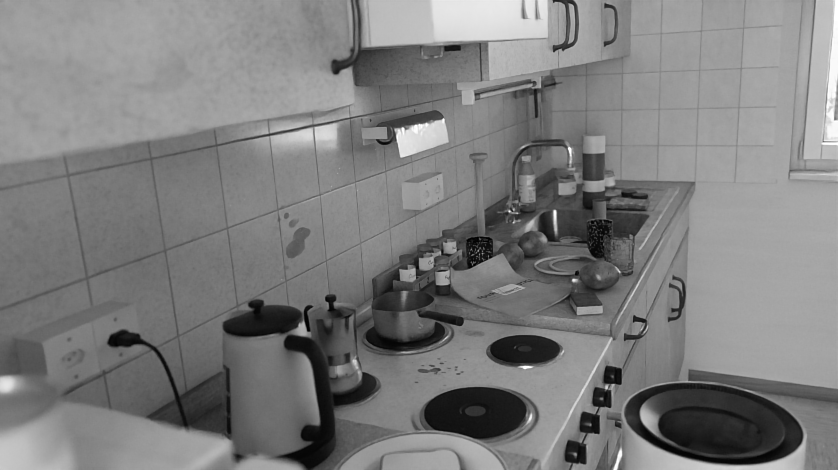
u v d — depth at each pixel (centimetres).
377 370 144.5
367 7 100.1
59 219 99.2
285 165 144.2
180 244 119.6
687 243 301.5
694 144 293.4
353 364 133.6
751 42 275.7
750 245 294.0
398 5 97.7
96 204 104.4
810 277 287.4
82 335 97.4
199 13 75.4
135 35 68.1
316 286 156.6
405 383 138.1
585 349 148.7
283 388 103.5
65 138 62.0
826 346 291.3
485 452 104.2
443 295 177.8
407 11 97.4
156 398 116.9
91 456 48.4
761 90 278.2
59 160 98.7
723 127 287.2
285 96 89.3
